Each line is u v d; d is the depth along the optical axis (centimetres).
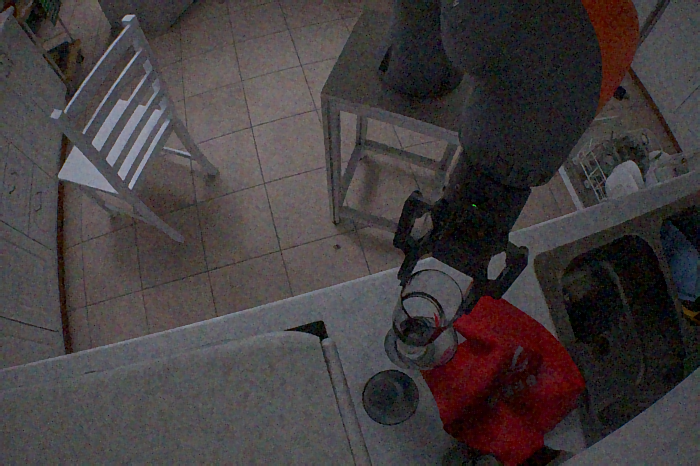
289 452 20.7
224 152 190.7
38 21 246.2
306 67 207.0
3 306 112.3
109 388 23.4
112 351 73.6
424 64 86.4
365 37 101.6
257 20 221.6
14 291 121.7
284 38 215.1
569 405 65.1
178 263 173.5
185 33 220.9
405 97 94.6
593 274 94.6
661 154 129.8
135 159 126.9
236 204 181.8
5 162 127.6
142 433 21.7
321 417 22.0
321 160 188.1
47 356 132.7
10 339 111.6
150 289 169.8
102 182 136.1
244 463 20.5
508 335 70.0
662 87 183.1
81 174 137.7
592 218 81.4
